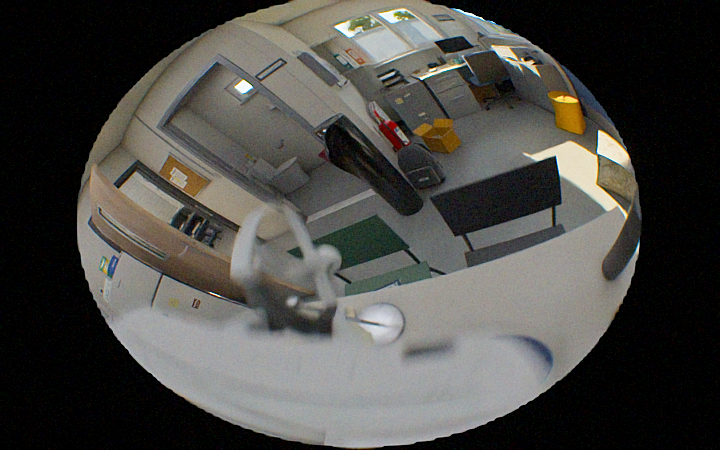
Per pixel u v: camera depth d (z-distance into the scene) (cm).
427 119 236.1
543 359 22.6
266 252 11.8
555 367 19.4
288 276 13.7
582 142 107.9
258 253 11.7
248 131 303.8
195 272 147.7
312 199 293.0
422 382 5.3
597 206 83.2
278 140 322.7
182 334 6.8
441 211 65.3
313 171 364.0
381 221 72.5
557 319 28.7
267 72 115.8
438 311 47.1
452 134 186.8
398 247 81.7
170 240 108.7
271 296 9.9
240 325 9.9
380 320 52.3
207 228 490.3
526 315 34.2
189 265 137.2
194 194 214.1
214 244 450.3
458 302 45.8
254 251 11.6
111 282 75.9
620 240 17.8
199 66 95.5
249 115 279.9
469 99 203.7
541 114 153.2
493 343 6.9
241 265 9.4
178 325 7.4
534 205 57.4
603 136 65.4
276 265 12.5
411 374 5.8
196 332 7.3
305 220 262.4
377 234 77.0
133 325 5.6
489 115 200.5
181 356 5.1
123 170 142.3
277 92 131.9
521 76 135.7
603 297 22.4
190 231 428.4
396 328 48.5
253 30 78.3
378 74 235.0
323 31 171.1
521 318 34.5
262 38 87.4
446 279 51.6
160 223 97.5
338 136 118.1
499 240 118.6
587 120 107.5
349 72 232.6
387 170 142.4
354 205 227.9
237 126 293.7
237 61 102.3
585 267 30.8
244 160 320.2
